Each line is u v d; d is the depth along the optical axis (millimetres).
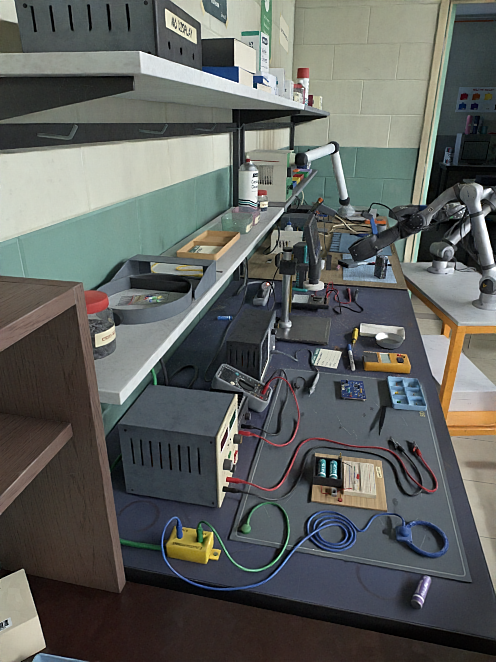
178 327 759
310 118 3135
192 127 1250
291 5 2802
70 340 499
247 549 726
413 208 2107
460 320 1739
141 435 766
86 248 848
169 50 574
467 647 617
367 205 3316
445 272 2263
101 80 454
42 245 725
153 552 719
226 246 1190
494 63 6037
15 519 638
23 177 669
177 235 1293
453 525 770
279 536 747
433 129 3151
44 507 615
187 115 1282
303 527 764
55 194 745
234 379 1074
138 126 943
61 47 555
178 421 772
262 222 1545
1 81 475
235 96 804
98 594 655
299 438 978
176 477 787
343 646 593
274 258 2267
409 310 1657
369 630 676
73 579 664
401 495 831
